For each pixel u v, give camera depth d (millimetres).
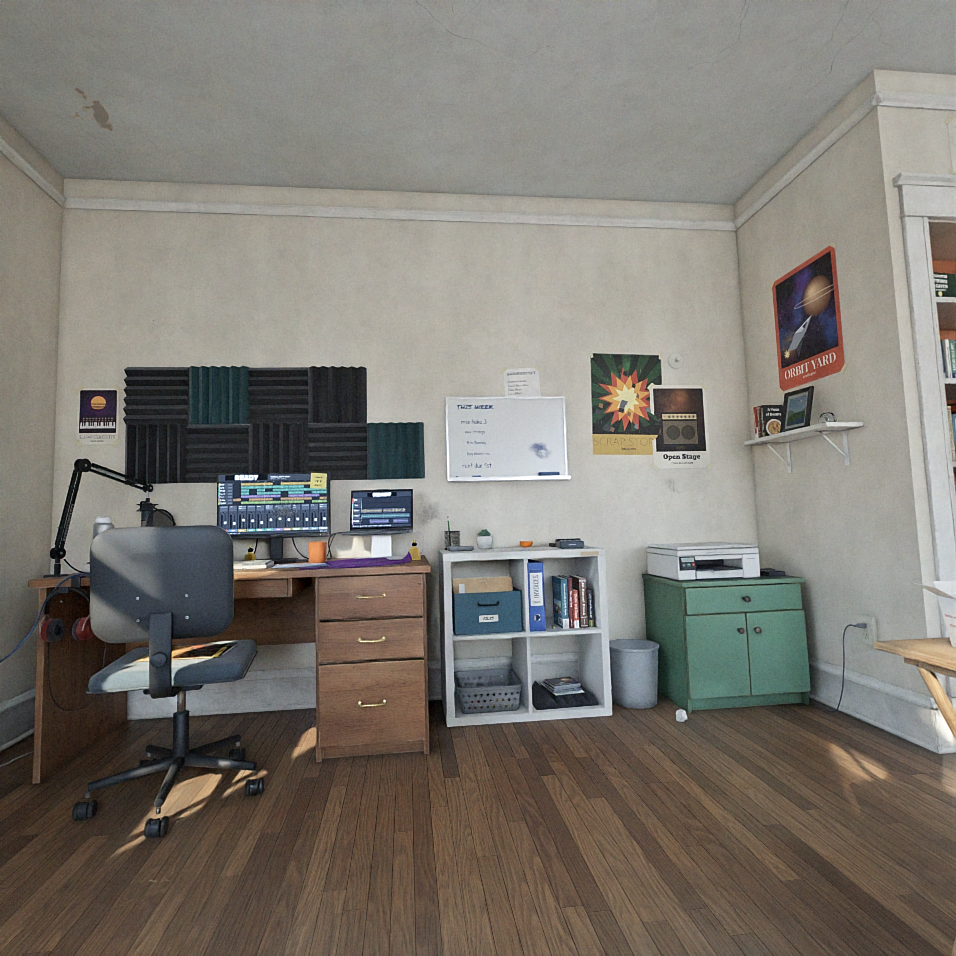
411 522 2857
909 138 2353
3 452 2462
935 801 1768
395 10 2029
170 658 1750
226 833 1699
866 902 1324
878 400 2370
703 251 3323
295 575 2208
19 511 2557
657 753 2181
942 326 2620
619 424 3168
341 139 2703
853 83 2438
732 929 1250
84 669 2375
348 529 2950
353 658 2221
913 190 2310
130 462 2823
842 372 2557
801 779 1938
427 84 2377
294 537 2767
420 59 2247
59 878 1502
